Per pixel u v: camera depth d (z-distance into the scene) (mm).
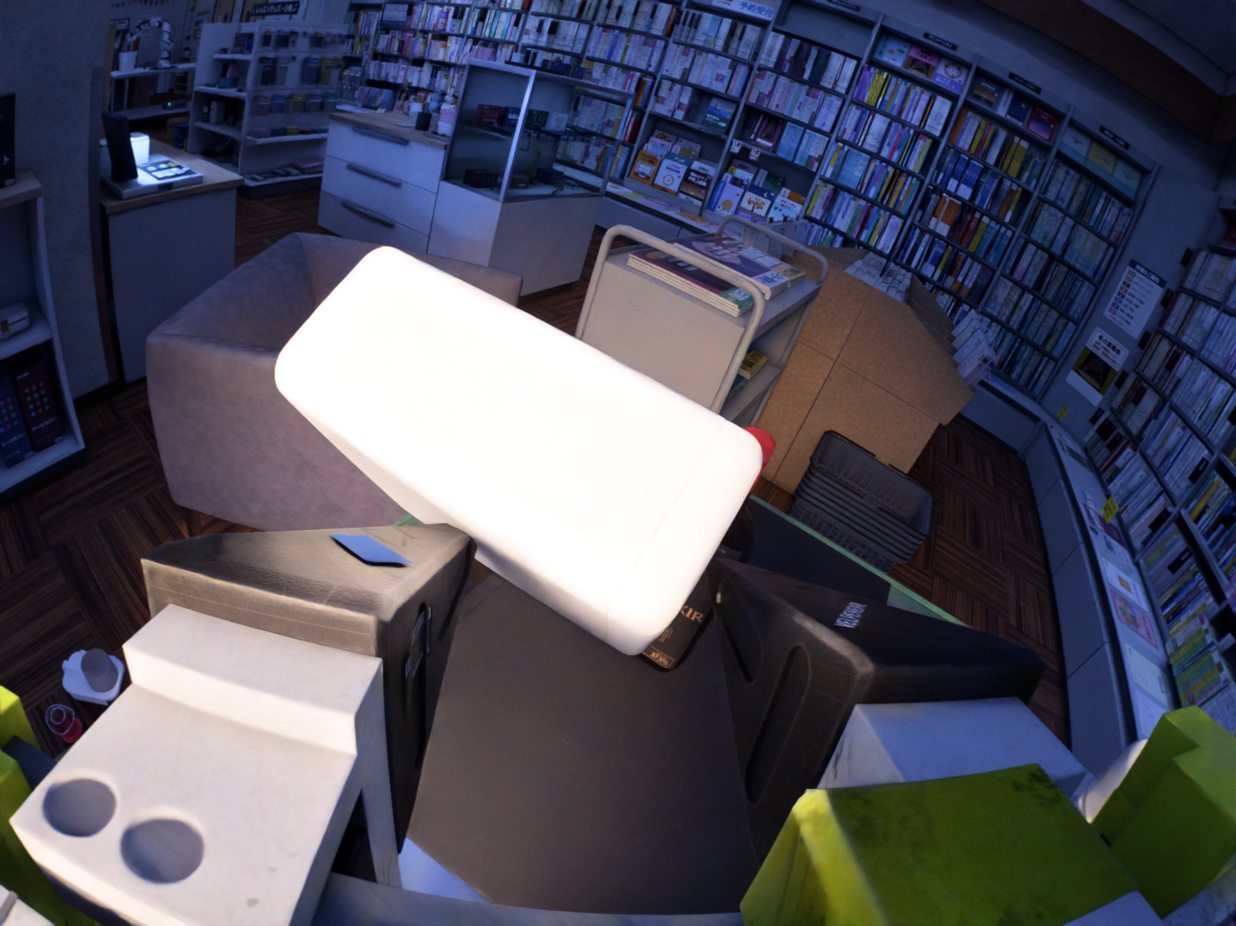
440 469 80
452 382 84
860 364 2033
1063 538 2558
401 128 2626
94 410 1515
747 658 82
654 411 83
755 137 4212
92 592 1066
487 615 372
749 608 83
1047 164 3099
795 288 1700
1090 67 2680
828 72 3620
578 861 259
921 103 3389
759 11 3744
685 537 77
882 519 1820
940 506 2745
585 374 85
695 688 373
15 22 573
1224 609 1366
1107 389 3265
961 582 2264
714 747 339
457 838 251
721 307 1290
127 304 1511
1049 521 2835
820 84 3697
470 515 80
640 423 82
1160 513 2031
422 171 2594
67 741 636
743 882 268
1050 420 3643
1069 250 3266
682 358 1344
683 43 4047
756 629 78
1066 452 3096
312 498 1050
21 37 623
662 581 75
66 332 1306
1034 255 3437
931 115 3394
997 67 2977
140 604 1116
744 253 1754
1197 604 1564
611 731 330
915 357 1915
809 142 3960
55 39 731
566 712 332
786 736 63
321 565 53
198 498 1049
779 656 69
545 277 3114
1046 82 2950
